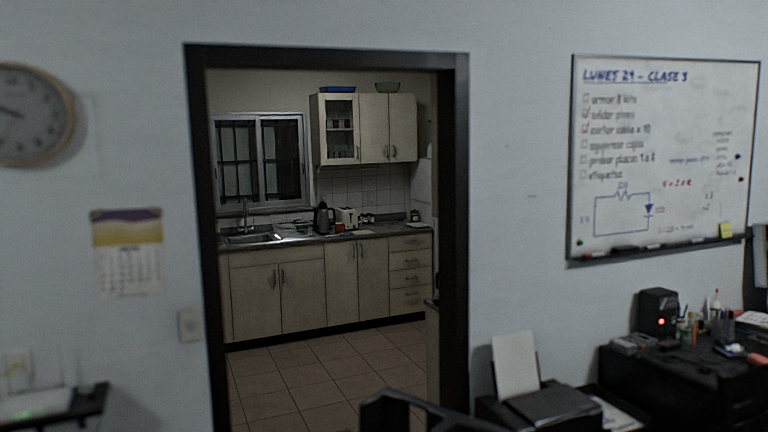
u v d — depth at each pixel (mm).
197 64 1739
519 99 2228
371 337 4699
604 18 2337
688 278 2764
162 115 1723
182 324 1828
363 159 4903
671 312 2551
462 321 2266
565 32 2269
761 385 1915
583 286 2501
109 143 1677
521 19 2179
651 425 2316
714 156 2696
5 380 1657
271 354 4391
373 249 4767
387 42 1977
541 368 2471
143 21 1667
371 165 5025
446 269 2297
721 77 2639
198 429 1906
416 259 4904
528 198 2313
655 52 2473
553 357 2490
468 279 2249
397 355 4310
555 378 2512
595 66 2337
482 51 2131
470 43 2106
